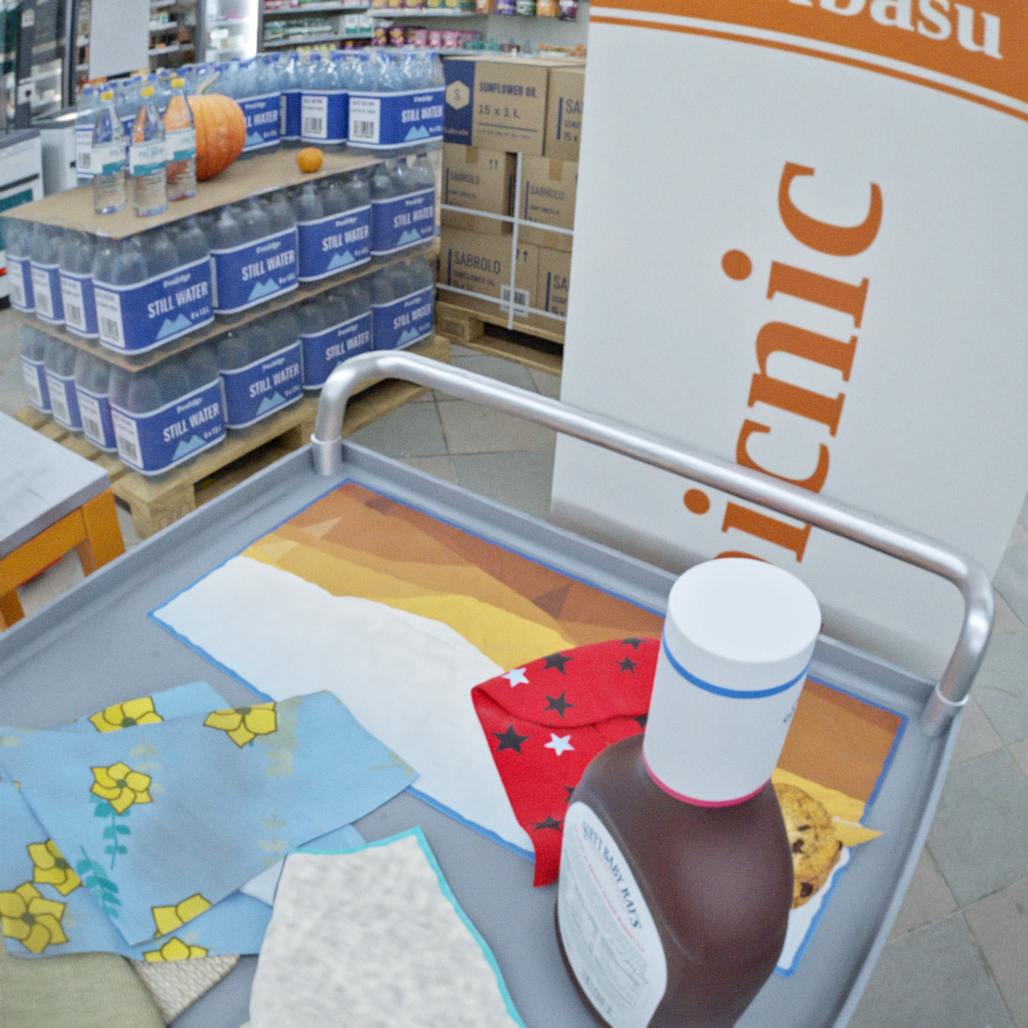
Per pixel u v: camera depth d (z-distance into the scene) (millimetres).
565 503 783
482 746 469
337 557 606
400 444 2459
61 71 4964
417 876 388
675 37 528
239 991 322
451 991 323
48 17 3074
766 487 553
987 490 548
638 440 595
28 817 356
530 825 415
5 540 545
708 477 572
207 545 609
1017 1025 941
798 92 501
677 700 215
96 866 348
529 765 456
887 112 471
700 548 721
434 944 344
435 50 6209
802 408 612
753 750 215
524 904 382
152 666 500
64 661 493
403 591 580
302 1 7069
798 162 527
